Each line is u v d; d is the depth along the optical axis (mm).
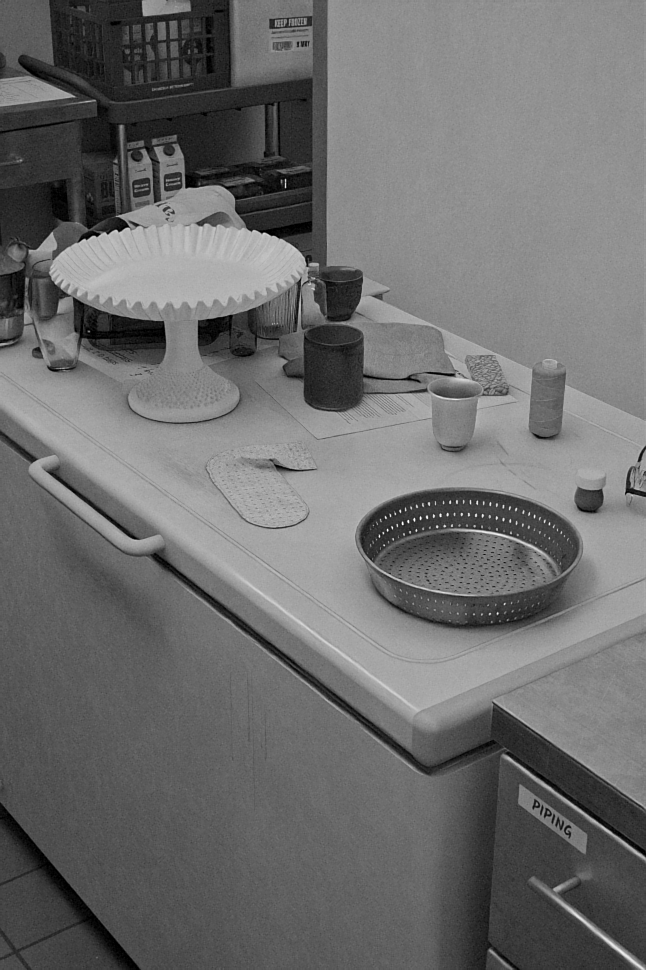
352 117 2498
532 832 1361
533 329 2272
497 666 1480
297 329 2295
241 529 1728
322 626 1544
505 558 1666
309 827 1644
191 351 2003
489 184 2267
